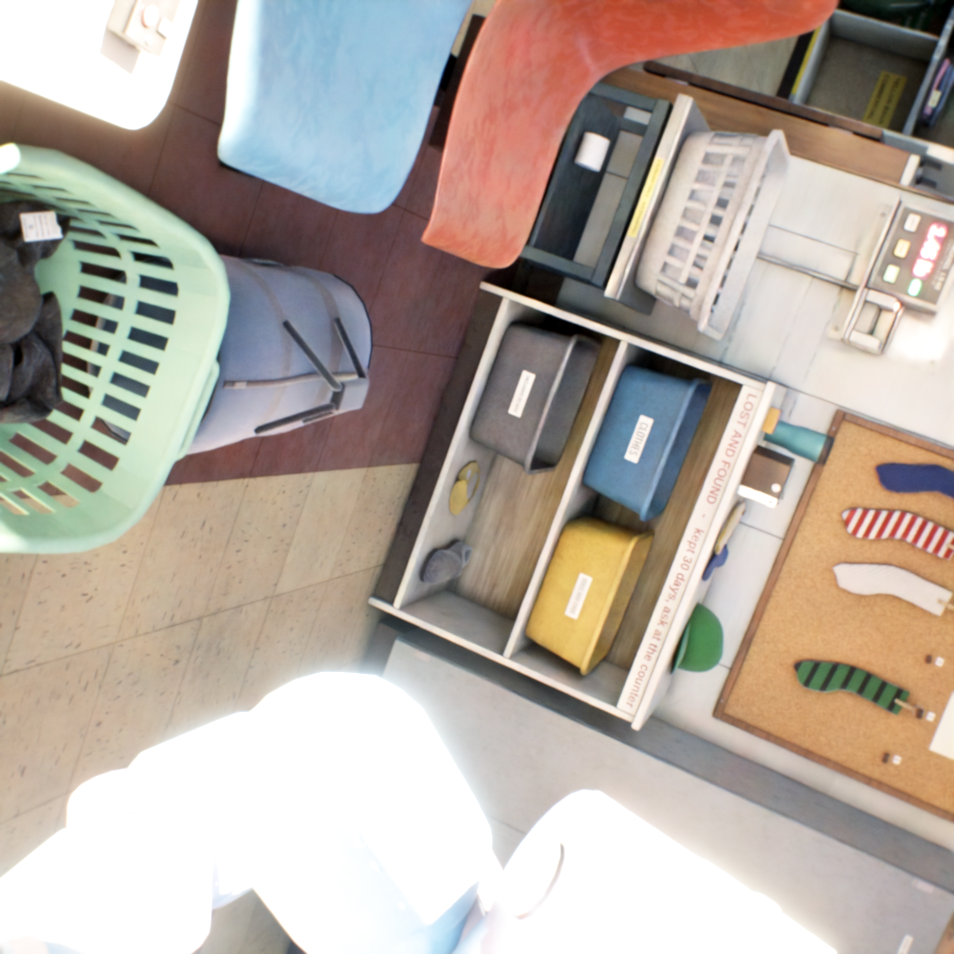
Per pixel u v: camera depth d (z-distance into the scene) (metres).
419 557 3.393
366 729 0.103
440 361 3.219
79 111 1.595
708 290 2.999
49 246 1.438
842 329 3.403
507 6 1.552
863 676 3.400
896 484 3.350
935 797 3.377
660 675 3.170
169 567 2.286
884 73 6.601
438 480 3.342
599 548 3.256
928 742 3.376
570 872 0.099
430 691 3.445
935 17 6.513
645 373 3.216
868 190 3.366
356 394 1.963
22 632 1.926
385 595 3.433
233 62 1.049
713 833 3.224
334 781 0.100
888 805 3.428
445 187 1.575
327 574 3.051
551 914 0.096
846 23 6.368
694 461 3.535
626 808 3.291
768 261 3.436
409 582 3.396
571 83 1.895
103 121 1.645
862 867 3.114
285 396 1.942
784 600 3.474
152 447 1.630
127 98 0.959
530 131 1.859
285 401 1.953
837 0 1.660
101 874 0.124
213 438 1.827
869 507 3.392
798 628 3.466
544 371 3.274
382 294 2.709
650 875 0.091
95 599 2.088
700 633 3.294
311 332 1.987
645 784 3.273
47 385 1.431
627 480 3.224
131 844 0.130
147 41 0.917
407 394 3.087
